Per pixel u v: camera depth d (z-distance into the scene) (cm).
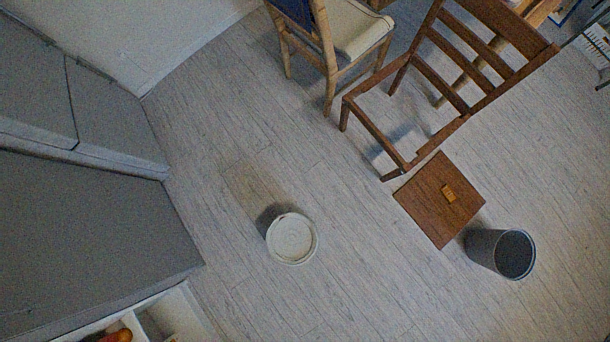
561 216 102.8
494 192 113.7
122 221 83.1
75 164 80.3
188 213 135.5
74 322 48.5
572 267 94.0
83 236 61.9
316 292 115.1
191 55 166.7
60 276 46.7
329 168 130.8
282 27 105.7
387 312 107.3
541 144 115.0
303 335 109.9
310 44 100.4
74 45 101.5
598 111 112.1
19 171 51.5
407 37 145.3
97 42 110.4
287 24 104.9
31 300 36.1
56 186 62.6
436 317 102.5
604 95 113.5
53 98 71.6
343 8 99.7
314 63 103.4
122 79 141.8
